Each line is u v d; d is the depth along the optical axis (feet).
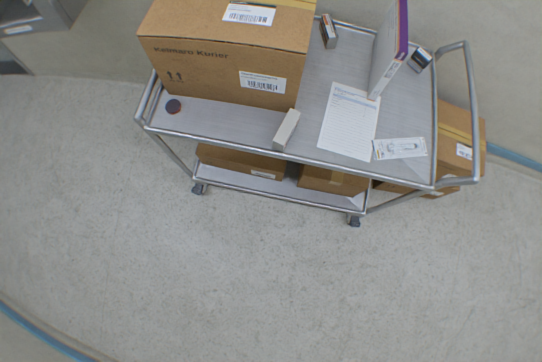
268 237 5.233
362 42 2.973
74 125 5.490
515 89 3.229
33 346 3.270
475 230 5.438
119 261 4.967
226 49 1.903
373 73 2.718
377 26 3.119
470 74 2.455
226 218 5.266
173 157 3.623
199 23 1.833
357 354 4.816
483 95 3.687
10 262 4.687
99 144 5.429
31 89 5.645
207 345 4.736
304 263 5.164
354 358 4.796
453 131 3.774
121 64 5.016
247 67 2.093
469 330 4.949
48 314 4.543
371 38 2.995
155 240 5.104
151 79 2.543
